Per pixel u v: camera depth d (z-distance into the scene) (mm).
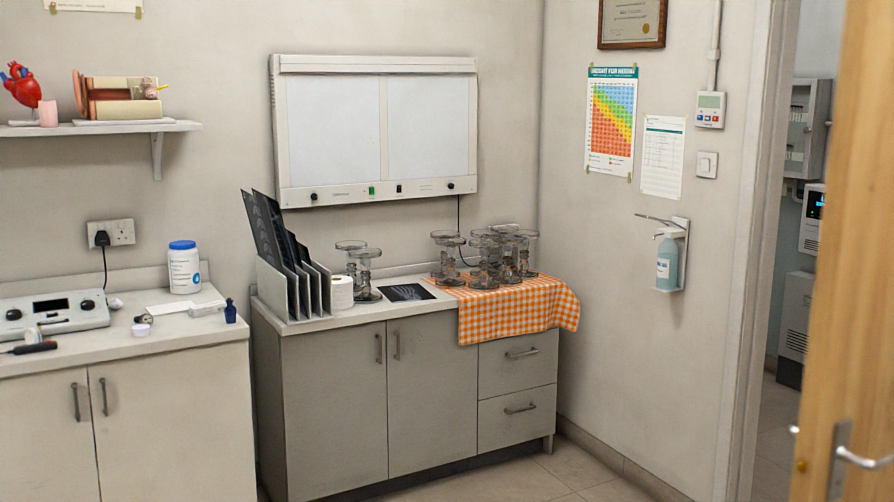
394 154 3077
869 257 1245
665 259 2735
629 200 2997
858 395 1309
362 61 2918
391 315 2808
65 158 2567
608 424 3260
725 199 2579
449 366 3008
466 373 3054
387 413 2916
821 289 1241
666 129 2782
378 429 2907
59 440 2187
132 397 2262
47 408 2155
